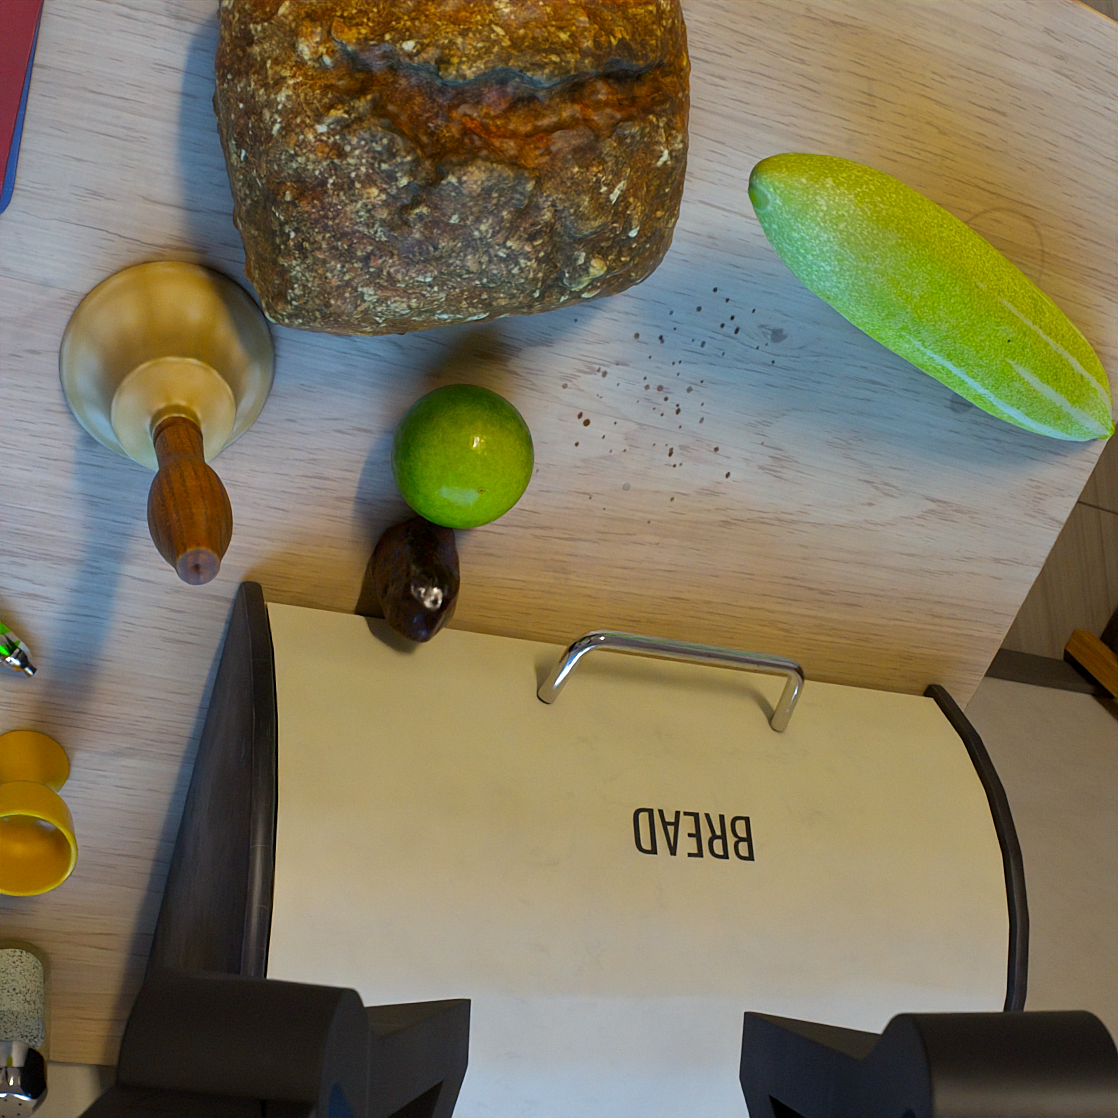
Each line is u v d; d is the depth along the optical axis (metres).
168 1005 0.121
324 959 0.482
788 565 0.640
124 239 0.477
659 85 0.442
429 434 0.505
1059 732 1.611
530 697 0.571
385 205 0.417
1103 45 0.547
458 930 0.505
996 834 0.638
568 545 0.599
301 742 0.508
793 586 0.647
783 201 0.456
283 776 0.497
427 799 0.518
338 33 0.399
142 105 0.455
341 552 0.568
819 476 0.619
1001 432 0.637
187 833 0.590
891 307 0.486
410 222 0.421
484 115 0.414
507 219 0.426
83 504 0.524
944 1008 0.597
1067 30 0.539
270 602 0.559
